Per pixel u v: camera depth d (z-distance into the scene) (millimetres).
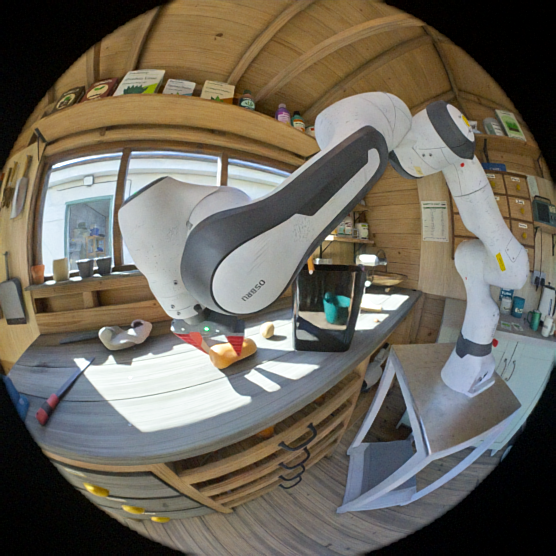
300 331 453
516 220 252
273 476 353
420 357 421
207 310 275
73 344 305
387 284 1024
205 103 442
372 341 479
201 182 2252
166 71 365
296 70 455
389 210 1216
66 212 1108
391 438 664
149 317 595
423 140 161
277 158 894
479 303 226
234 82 564
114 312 502
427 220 915
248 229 112
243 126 646
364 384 936
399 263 1211
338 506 289
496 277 176
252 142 840
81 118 181
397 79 484
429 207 882
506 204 292
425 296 1043
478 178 145
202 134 617
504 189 275
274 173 2711
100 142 356
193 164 1960
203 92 464
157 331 534
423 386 299
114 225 503
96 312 450
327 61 475
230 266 113
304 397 294
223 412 250
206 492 195
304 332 451
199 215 145
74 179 1043
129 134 419
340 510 233
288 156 912
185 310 221
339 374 360
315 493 407
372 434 751
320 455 529
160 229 154
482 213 170
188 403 257
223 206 135
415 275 1106
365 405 875
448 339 559
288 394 304
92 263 436
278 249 125
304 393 304
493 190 347
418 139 169
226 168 752
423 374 342
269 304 153
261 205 116
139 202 130
